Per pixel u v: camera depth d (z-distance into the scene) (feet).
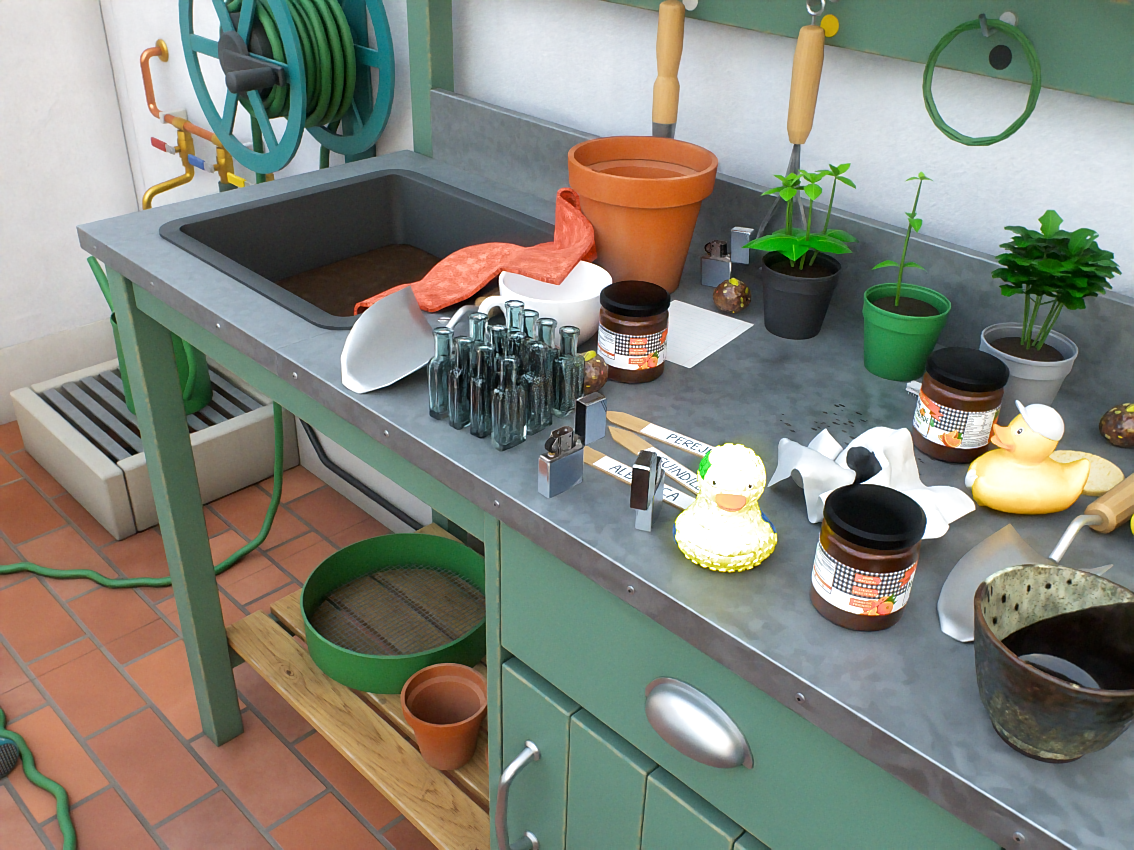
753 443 3.018
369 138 5.691
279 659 5.404
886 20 3.394
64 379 8.084
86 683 6.118
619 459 2.927
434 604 5.798
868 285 3.720
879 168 3.825
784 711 2.412
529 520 2.733
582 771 3.135
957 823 2.158
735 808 2.668
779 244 3.444
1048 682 1.857
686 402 3.210
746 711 2.507
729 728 2.554
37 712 5.920
